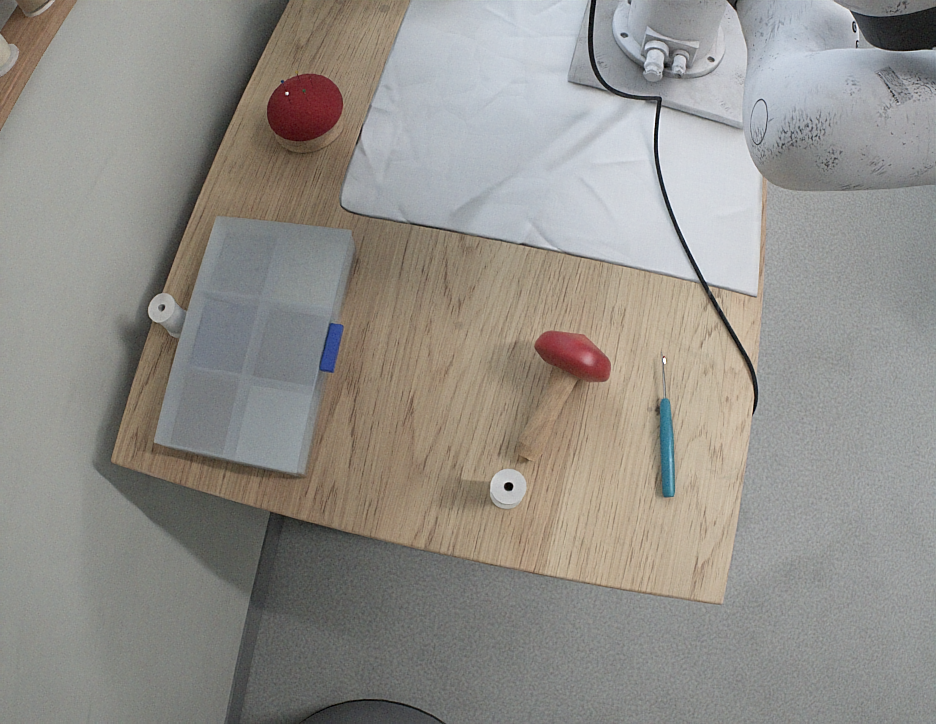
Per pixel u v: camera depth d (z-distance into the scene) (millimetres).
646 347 602
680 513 561
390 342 609
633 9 647
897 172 328
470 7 715
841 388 1349
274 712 1198
